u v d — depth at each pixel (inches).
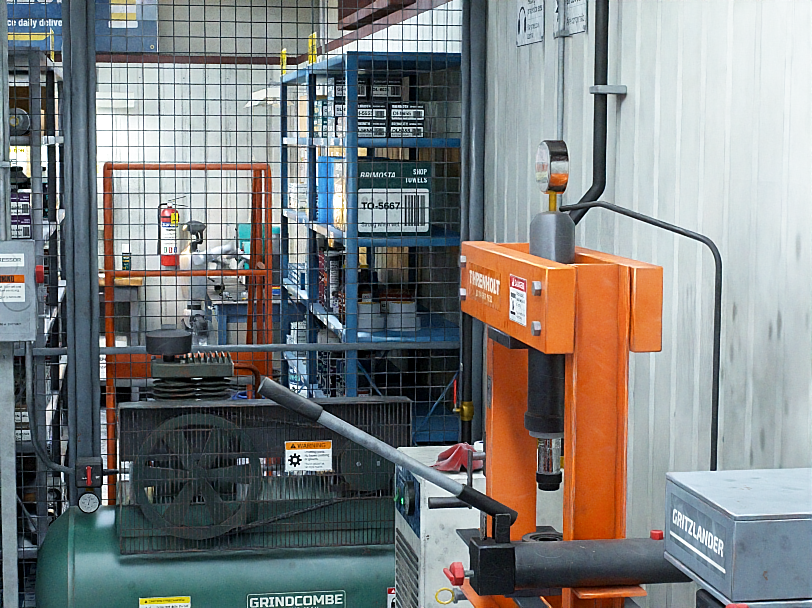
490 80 217.24
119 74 449.57
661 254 148.94
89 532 194.00
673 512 66.90
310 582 194.90
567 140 179.97
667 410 147.82
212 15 458.79
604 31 158.53
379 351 315.14
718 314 111.45
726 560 61.08
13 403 189.60
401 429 197.73
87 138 211.43
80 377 214.17
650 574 111.32
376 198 223.88
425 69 246.88
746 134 128.28
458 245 223.32
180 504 192.43
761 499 62.84
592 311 114.37
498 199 213.46
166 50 458.31
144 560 192.59
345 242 221.79
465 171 220.77
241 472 191.28
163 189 454.83
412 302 231.96
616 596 110.73
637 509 156.87
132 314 432.40
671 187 145.99
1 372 189.00
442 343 222.75
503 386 137.71
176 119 453.20
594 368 114.81
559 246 123.77
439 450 171.05
